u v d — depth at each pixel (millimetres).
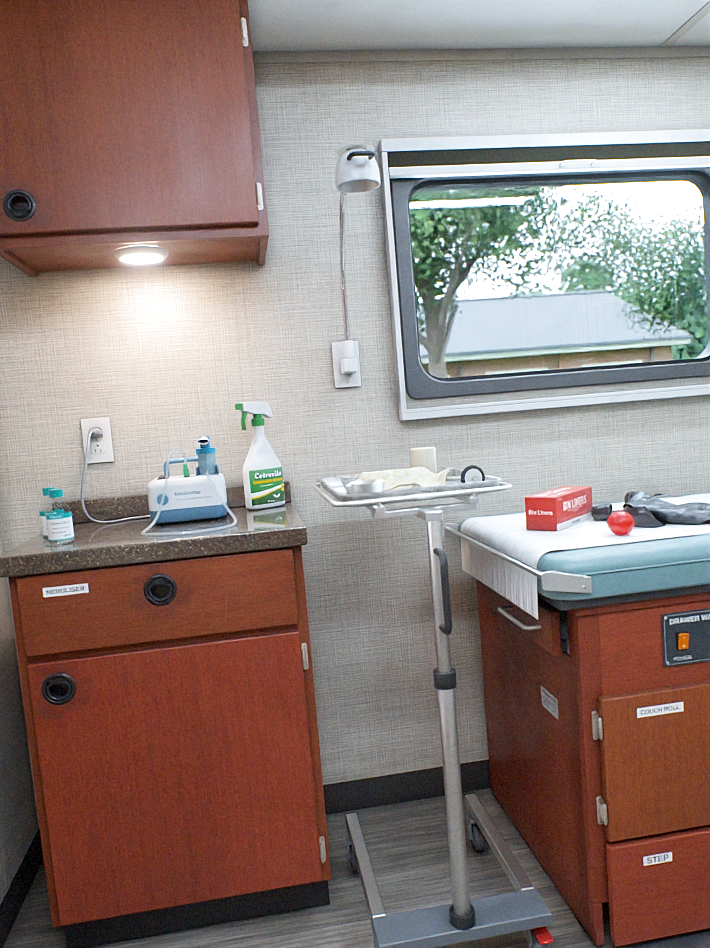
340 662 2006
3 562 1403
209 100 1541
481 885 1676
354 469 1971
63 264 1757
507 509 2044
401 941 1353
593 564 1344
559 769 1547
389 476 1579
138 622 1463
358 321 1943
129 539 1498
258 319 1904
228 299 1889
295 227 1900
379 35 1825
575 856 1506
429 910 1429
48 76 1491
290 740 1528
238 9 1537
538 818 1701
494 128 1958
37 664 1441
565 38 1919
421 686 2046
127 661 1465
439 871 1740
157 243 1634
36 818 1910
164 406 1885
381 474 1581
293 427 1938
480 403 1967
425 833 1900
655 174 2066
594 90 1991
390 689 2033
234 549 1467
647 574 1358
